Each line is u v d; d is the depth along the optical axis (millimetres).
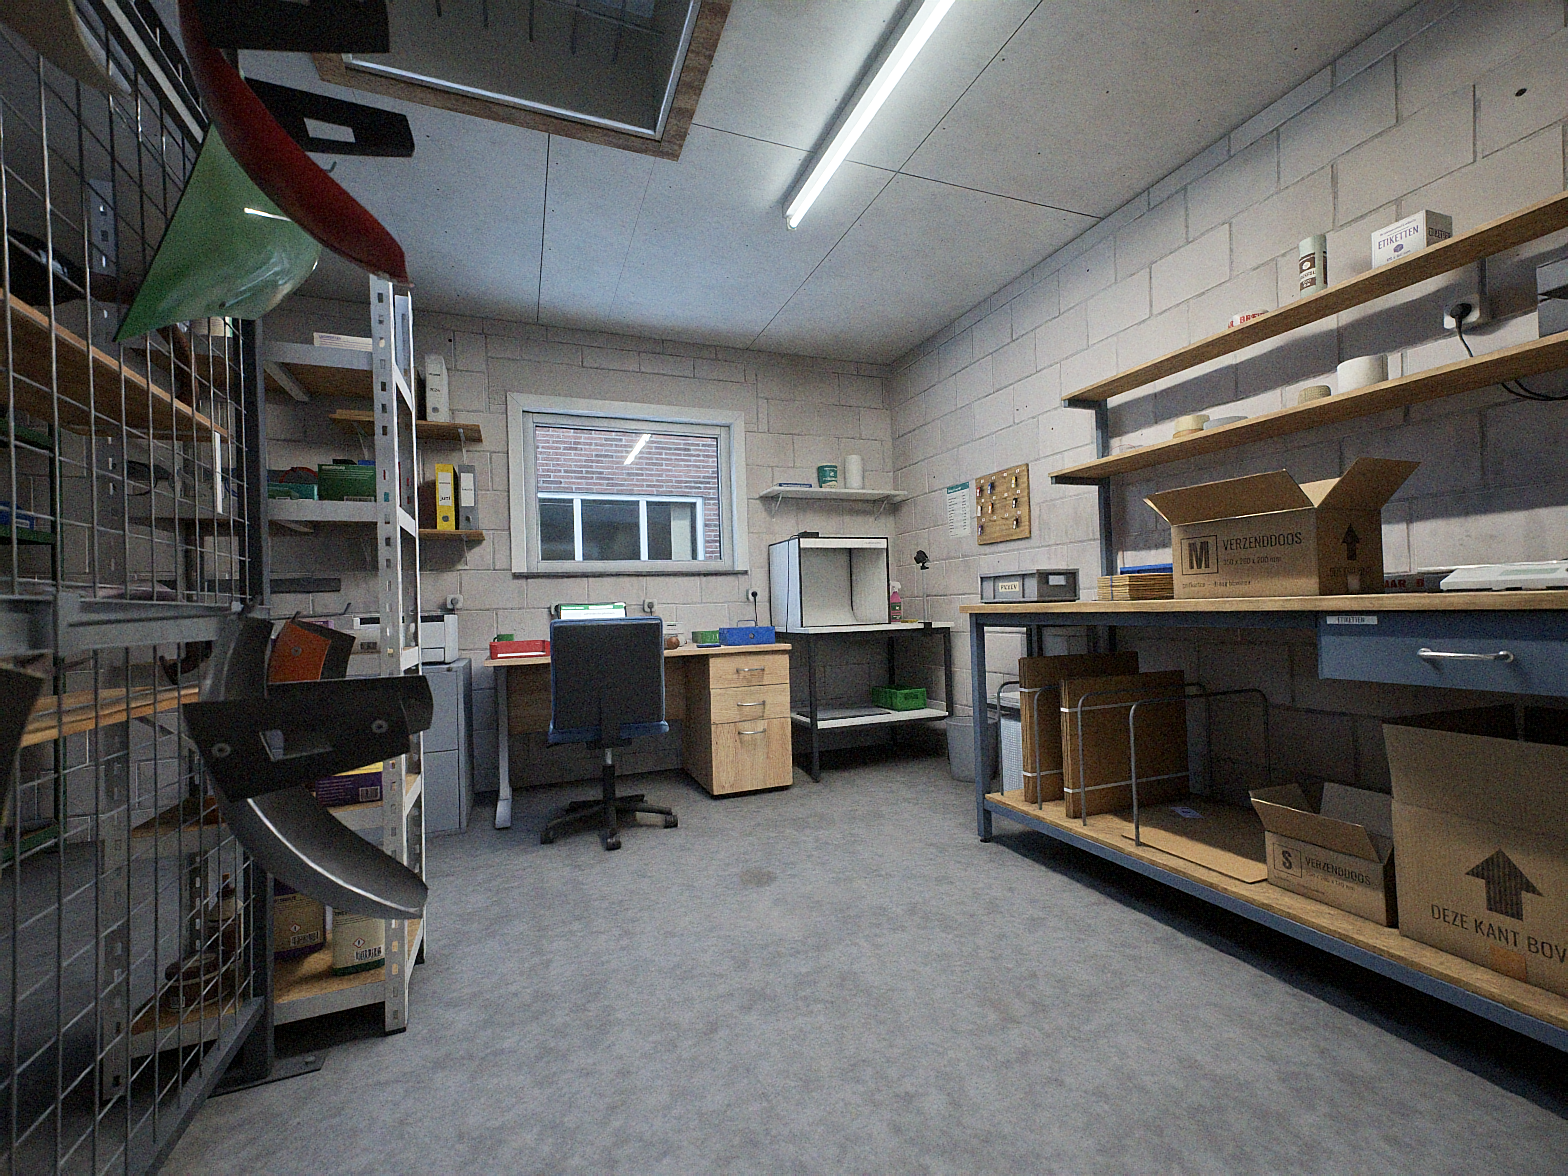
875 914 2029
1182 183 2582
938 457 4073
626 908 2127
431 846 2776
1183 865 1868
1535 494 1727
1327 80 2137
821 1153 1161
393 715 774
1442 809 1396
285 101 968
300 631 1180
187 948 1685
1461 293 1850
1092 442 3001
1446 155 1877
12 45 798
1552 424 1699
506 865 2532
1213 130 2393
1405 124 1959
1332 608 1449
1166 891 2136
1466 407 1843
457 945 1933
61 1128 1308
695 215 2772
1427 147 1914
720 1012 1566
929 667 4215
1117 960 1740
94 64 667
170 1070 1455
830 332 3985
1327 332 2140
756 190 2621
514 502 3685
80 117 905
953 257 3175
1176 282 2610
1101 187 2687
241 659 865
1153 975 1669
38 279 980
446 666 2924
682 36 1913
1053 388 3200
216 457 1324
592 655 2637
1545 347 1488
